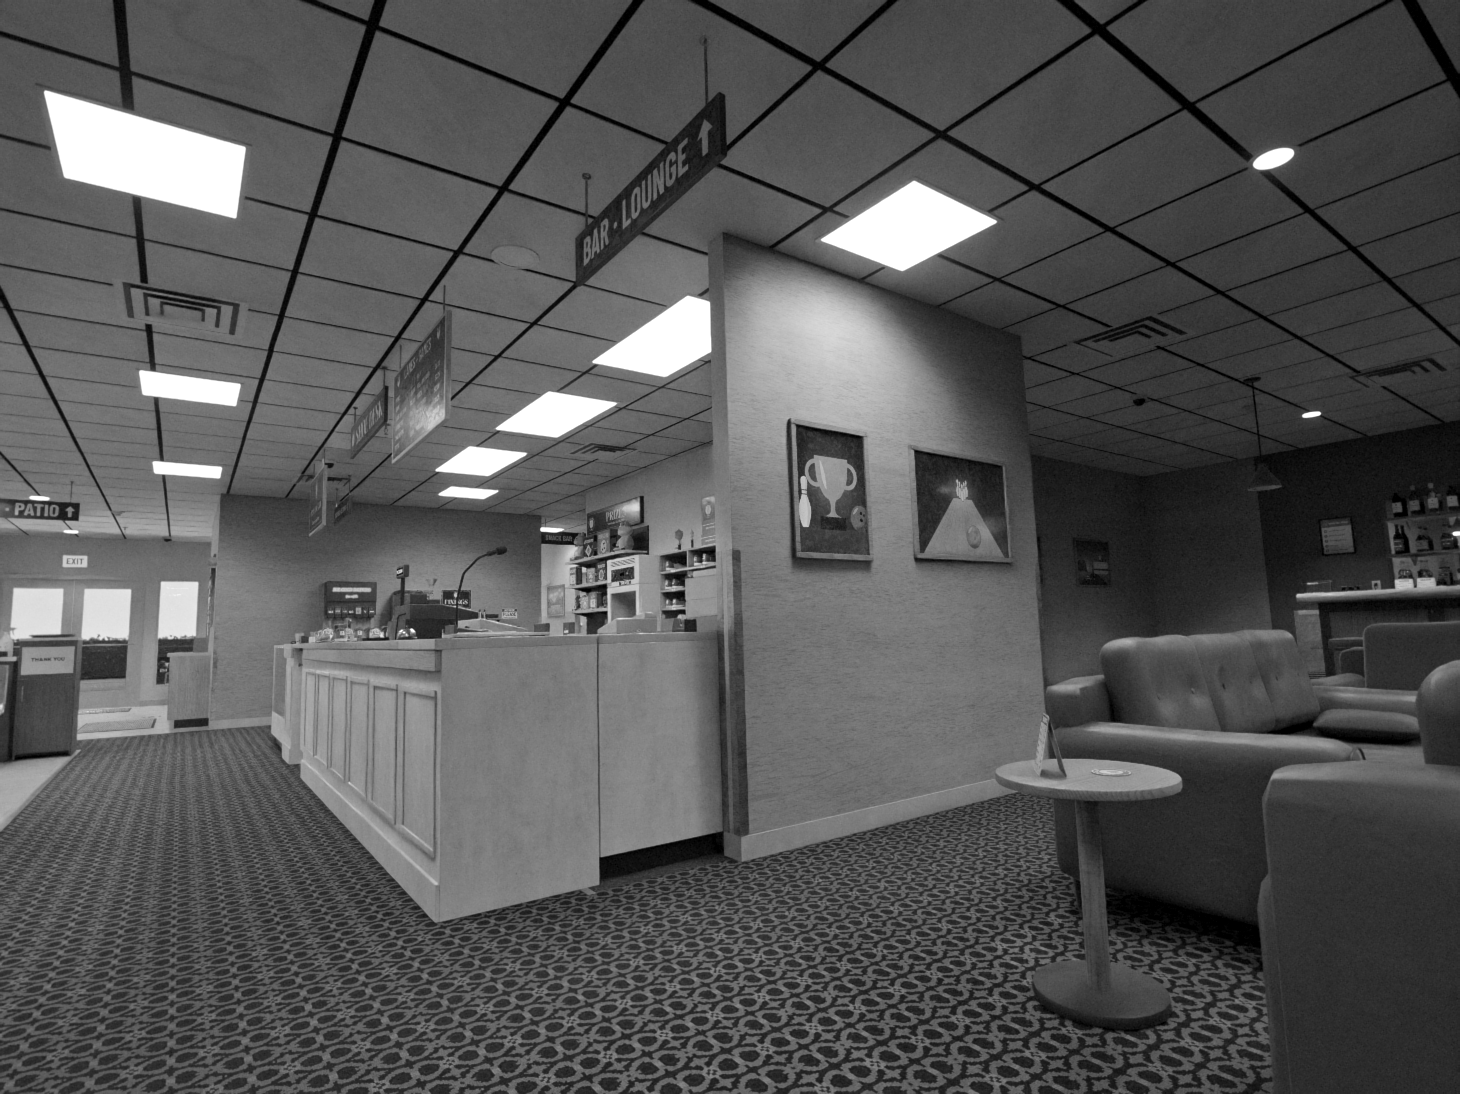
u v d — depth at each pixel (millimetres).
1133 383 5838
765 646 3329
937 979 2023
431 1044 1764
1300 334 4883
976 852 3151
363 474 8176
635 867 3037
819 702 3477
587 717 2934
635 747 3041
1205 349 5118
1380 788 904
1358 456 7815
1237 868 2065
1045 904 2538
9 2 2065
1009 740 4279
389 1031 1827
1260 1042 1655
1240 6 2227
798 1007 1896
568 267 3733
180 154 2752
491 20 2212
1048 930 2320
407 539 10133
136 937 2450
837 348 3804
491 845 2668
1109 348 5049
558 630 13555
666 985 2038
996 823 3601
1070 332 4760
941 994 1939
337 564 9600
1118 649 2545
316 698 4984
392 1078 1627
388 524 10012
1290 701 3120
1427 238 3648
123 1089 1595
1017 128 2774
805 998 1942
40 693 6633
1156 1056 1620
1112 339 4891
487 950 2299
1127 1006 1781
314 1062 1694
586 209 2965
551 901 2718
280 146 2741
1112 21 2285
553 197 3132
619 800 2974
